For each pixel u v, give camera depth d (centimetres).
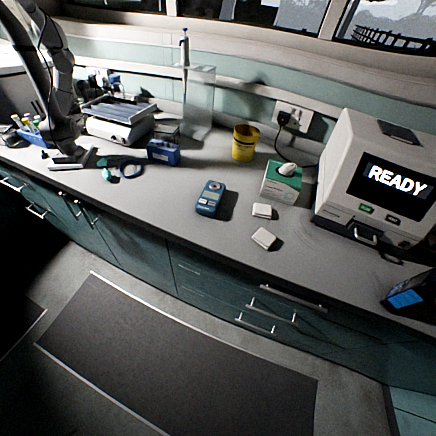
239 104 83.0
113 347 106.5
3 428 83.3
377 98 60.0
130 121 68.1
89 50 88.3
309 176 73.9
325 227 57.3
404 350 58.4
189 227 55.5
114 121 75.7
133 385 95.8
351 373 105.2
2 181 98.3
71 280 128.5
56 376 94.5
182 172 69.3
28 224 149.1
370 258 53.1
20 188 96.3
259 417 91.0
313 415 92.5
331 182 49.4
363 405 96.3
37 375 94.1
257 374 103.9
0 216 122.6
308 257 52.3
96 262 139.1
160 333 114.6
